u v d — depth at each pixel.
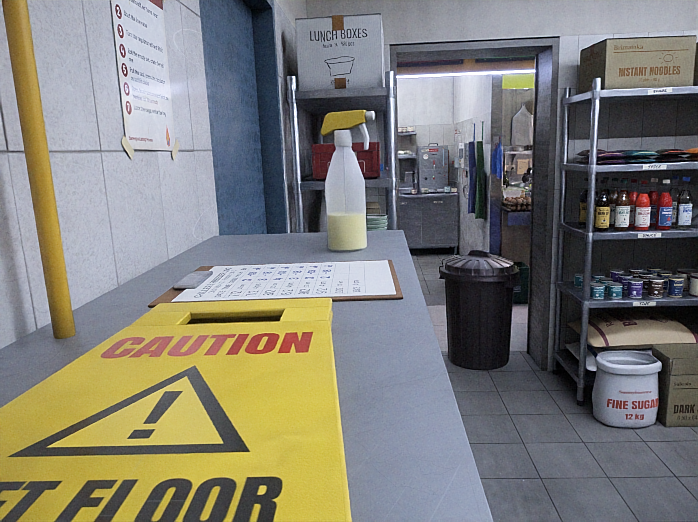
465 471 0.308
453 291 3.605
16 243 0.584
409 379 0.434
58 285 0.557
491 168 5.253
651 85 2.770
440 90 7.599
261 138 2.221
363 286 0.716
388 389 0.418
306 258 0.945
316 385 0.374
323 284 0.735
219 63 1.663
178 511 0.245
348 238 0.978
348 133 0.964
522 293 5.087
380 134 3.314
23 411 0.351
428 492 0.291
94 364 0.428
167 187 1.010
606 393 2.813
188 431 0.317
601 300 2.970
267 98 2.187
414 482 0.300
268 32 2.134
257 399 0.356
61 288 0.560
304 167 2.901
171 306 0.587
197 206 1.174
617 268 3.256
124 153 0.841
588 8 3.109
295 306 0.568
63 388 0.385
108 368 0.418
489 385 3.392
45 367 0.489
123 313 0.652
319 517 0.238
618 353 2.955
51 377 0.405
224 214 1.674
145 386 0.383
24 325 0.594
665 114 3.202
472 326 3.559
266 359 0.424
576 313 3.482
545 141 3.349
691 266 3.381
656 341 3.015
